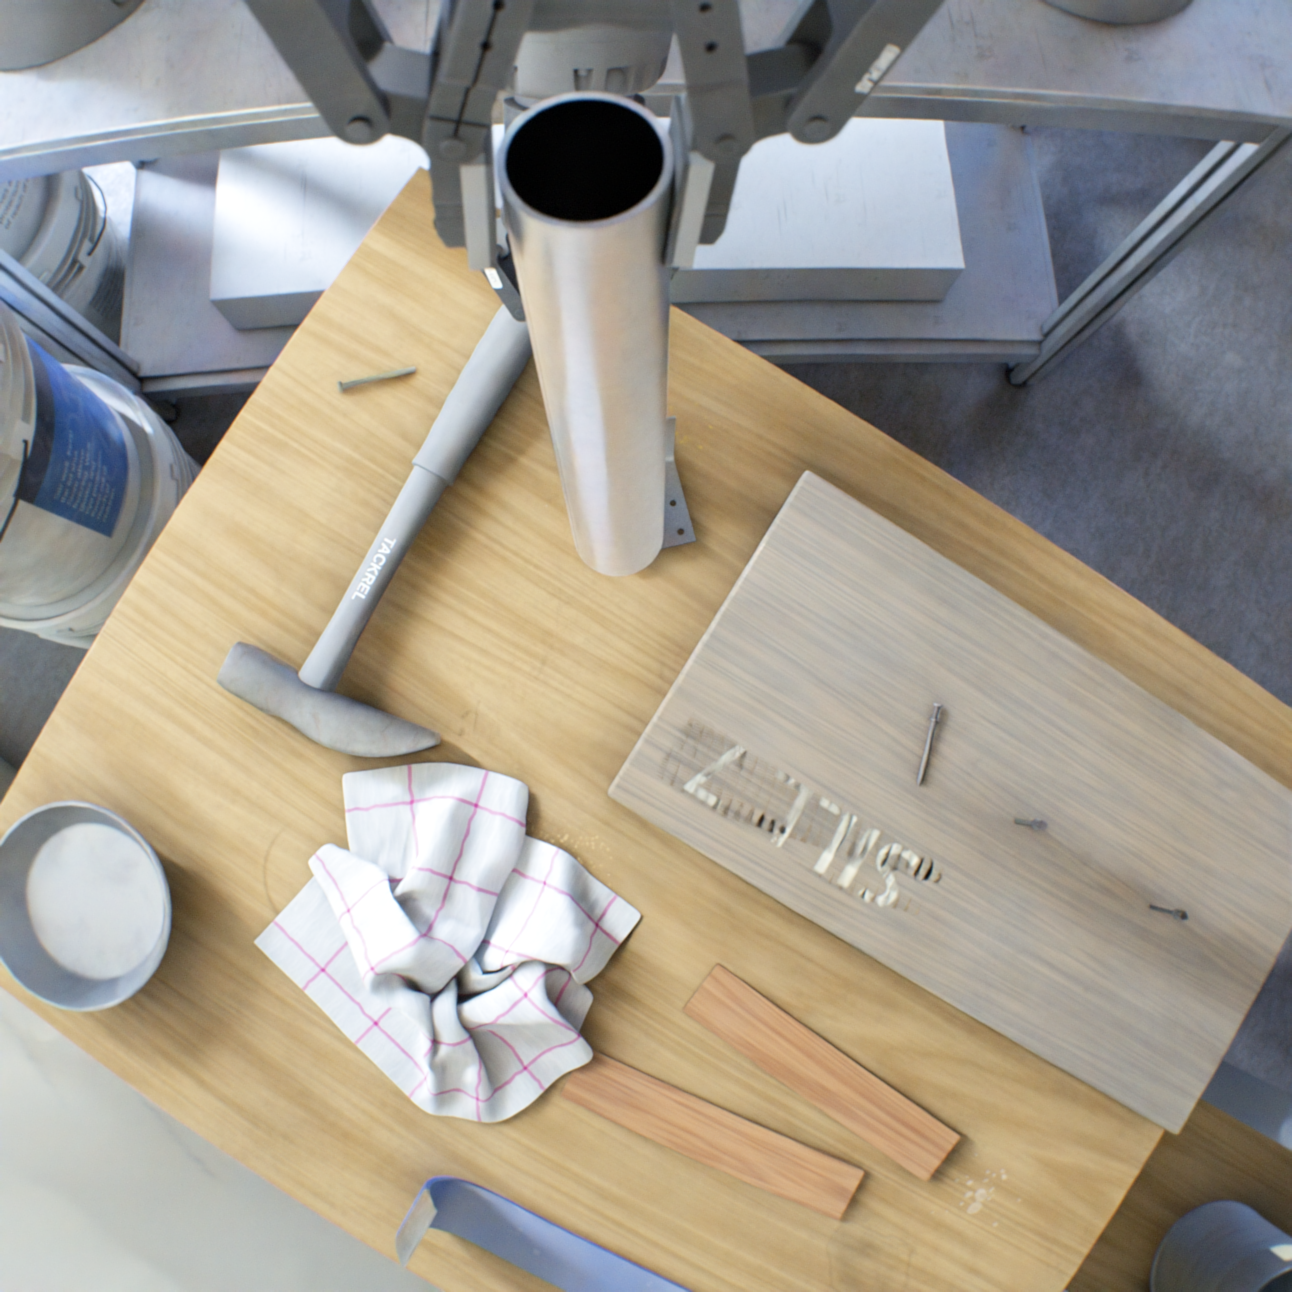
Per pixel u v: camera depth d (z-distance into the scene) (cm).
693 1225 63.0
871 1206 63.3
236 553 66.3
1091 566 147.4
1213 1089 79.0
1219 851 62.3
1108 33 76.4
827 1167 62.8
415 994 60.6
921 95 76.7
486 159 20.5
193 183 134.2
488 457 67.3
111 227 135.2
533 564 66.7
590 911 64.0
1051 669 63.1
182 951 63.8
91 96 73.7
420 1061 63.4
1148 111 77.8
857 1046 64.3
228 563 66.2
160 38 74.3
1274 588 147.9
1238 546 148.3
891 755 62.3
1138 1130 64.2
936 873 61.7
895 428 148.5
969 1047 64.5
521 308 58.8
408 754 65.4
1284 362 151.5
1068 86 75.8
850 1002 64.6
